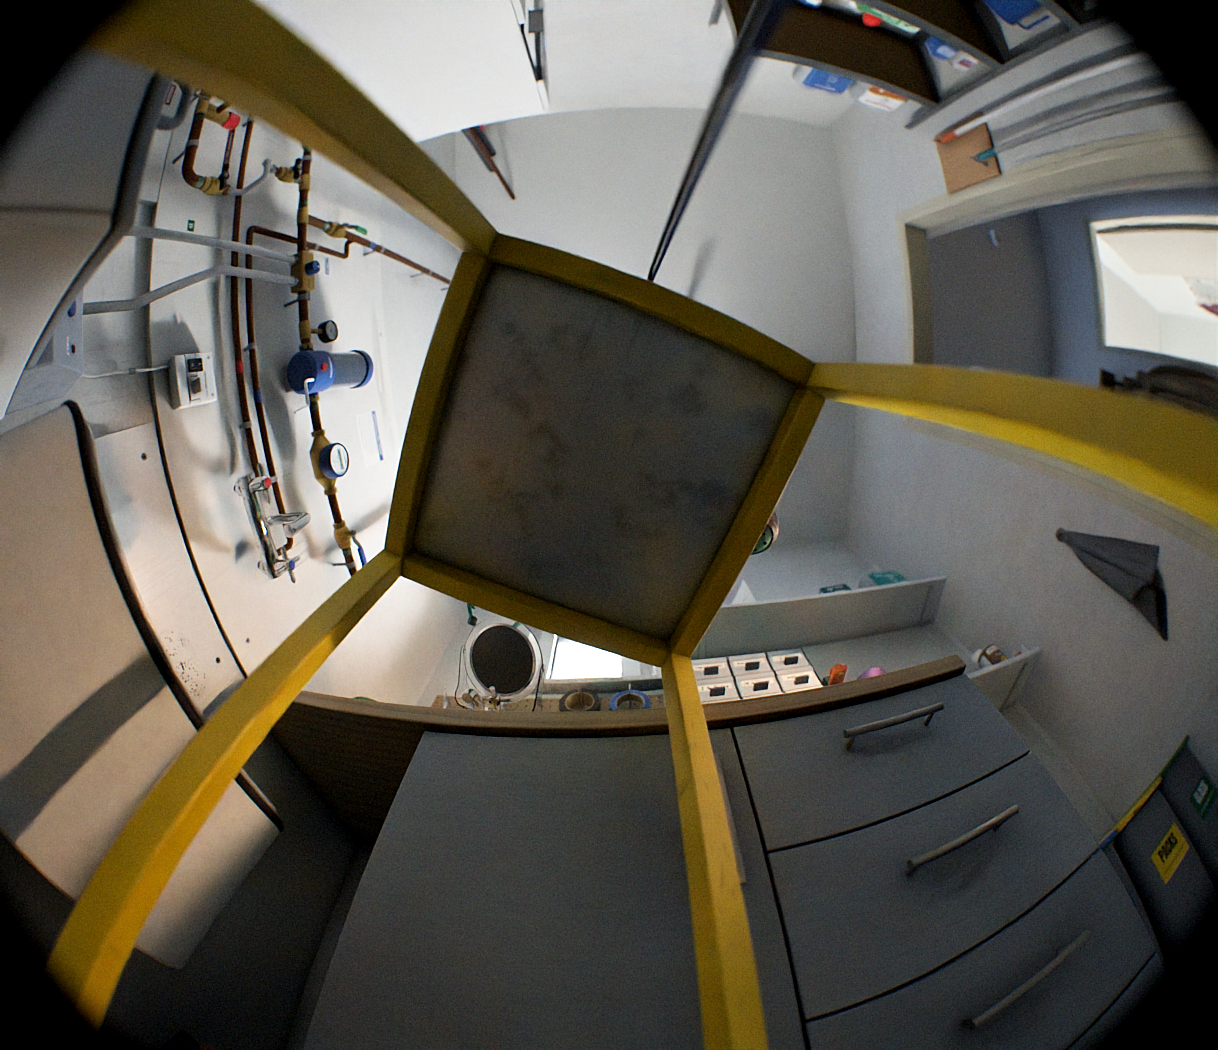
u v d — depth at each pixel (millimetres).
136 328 283
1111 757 371
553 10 619
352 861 620
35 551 76
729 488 413
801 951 192
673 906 260
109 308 196
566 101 1246
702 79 1062
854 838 286
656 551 440
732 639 1302
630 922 248
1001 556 956
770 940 210
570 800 385
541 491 418
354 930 208
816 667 1212
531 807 376
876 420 1692
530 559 446
